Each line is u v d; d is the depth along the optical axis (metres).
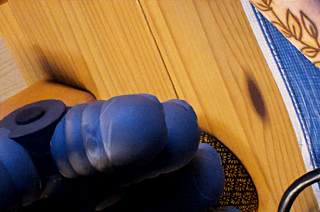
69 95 0.500
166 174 0.100
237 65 0.316
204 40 0.327
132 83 0.424
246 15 0.289
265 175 0.354
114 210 0.101
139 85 0.417
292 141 0.315
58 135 0.075
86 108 0.077
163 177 0.100
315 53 0.238
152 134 0.074
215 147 0.369
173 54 0.360
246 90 0.322
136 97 0.077
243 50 0.305
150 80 0.401
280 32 0.274
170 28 0.347
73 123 0.075
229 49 0.314
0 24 0.576
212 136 0.376
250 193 0.368
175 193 0.098
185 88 0.371
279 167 0.338
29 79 0.599
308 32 0.235
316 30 0.232
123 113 0.074
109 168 0.076
